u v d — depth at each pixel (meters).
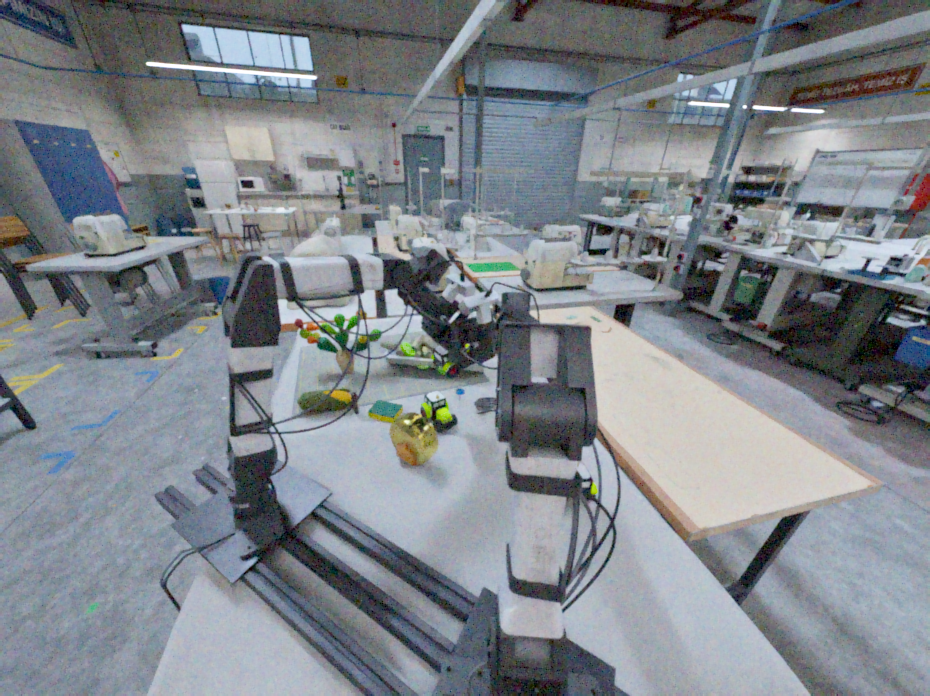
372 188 7.971
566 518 0.680
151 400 2.260
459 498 0.717
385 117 7.412
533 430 0.317
